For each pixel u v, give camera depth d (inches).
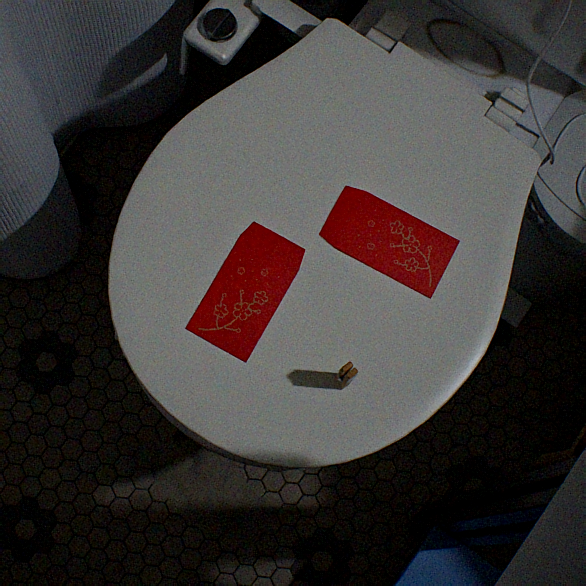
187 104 64.57
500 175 44.97
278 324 43.61
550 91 47.54
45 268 59.65
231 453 42.58
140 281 44.00
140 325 43.58
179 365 43.25
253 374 43.16
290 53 46.19
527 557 27.98
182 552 58.68
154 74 57.79
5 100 41.54
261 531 58.93
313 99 45.76
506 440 60.01
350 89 45.86
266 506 59.21
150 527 58.96
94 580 58.28
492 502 43.61
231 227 44.52
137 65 55.89
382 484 59.46
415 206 44.69
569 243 50.54
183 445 59.94
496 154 45.16
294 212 44.65
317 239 44.39
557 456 56.47
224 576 58.33
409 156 45.18
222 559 58.55
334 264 44.15
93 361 61.06
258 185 44.92
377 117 45.57
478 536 45.73
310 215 44.62
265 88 45.85
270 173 45.03
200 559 58.55
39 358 61.10
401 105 45.69
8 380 60.82
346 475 59.59
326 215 44.62
